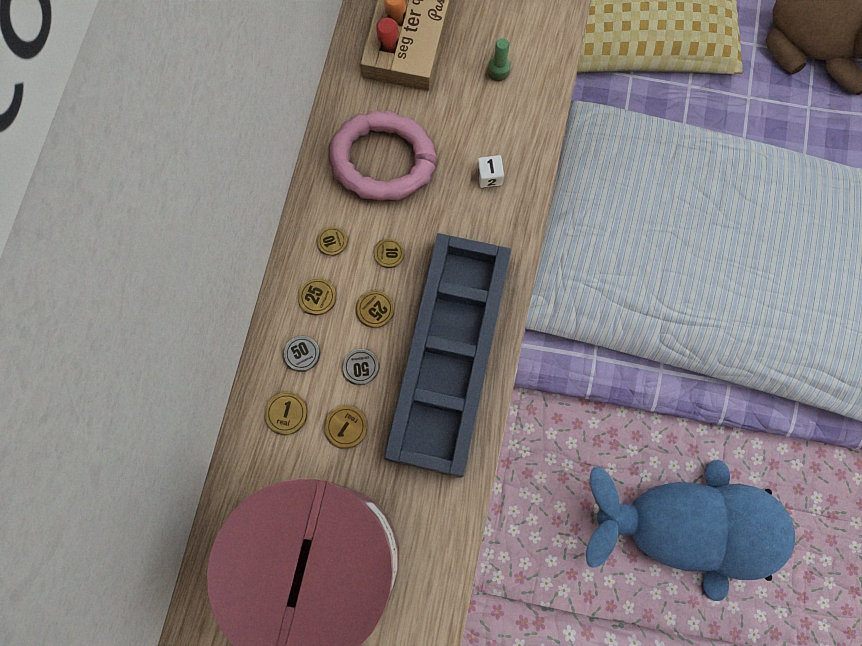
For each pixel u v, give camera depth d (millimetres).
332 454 484
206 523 474
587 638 1100
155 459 391
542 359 1221
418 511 475
